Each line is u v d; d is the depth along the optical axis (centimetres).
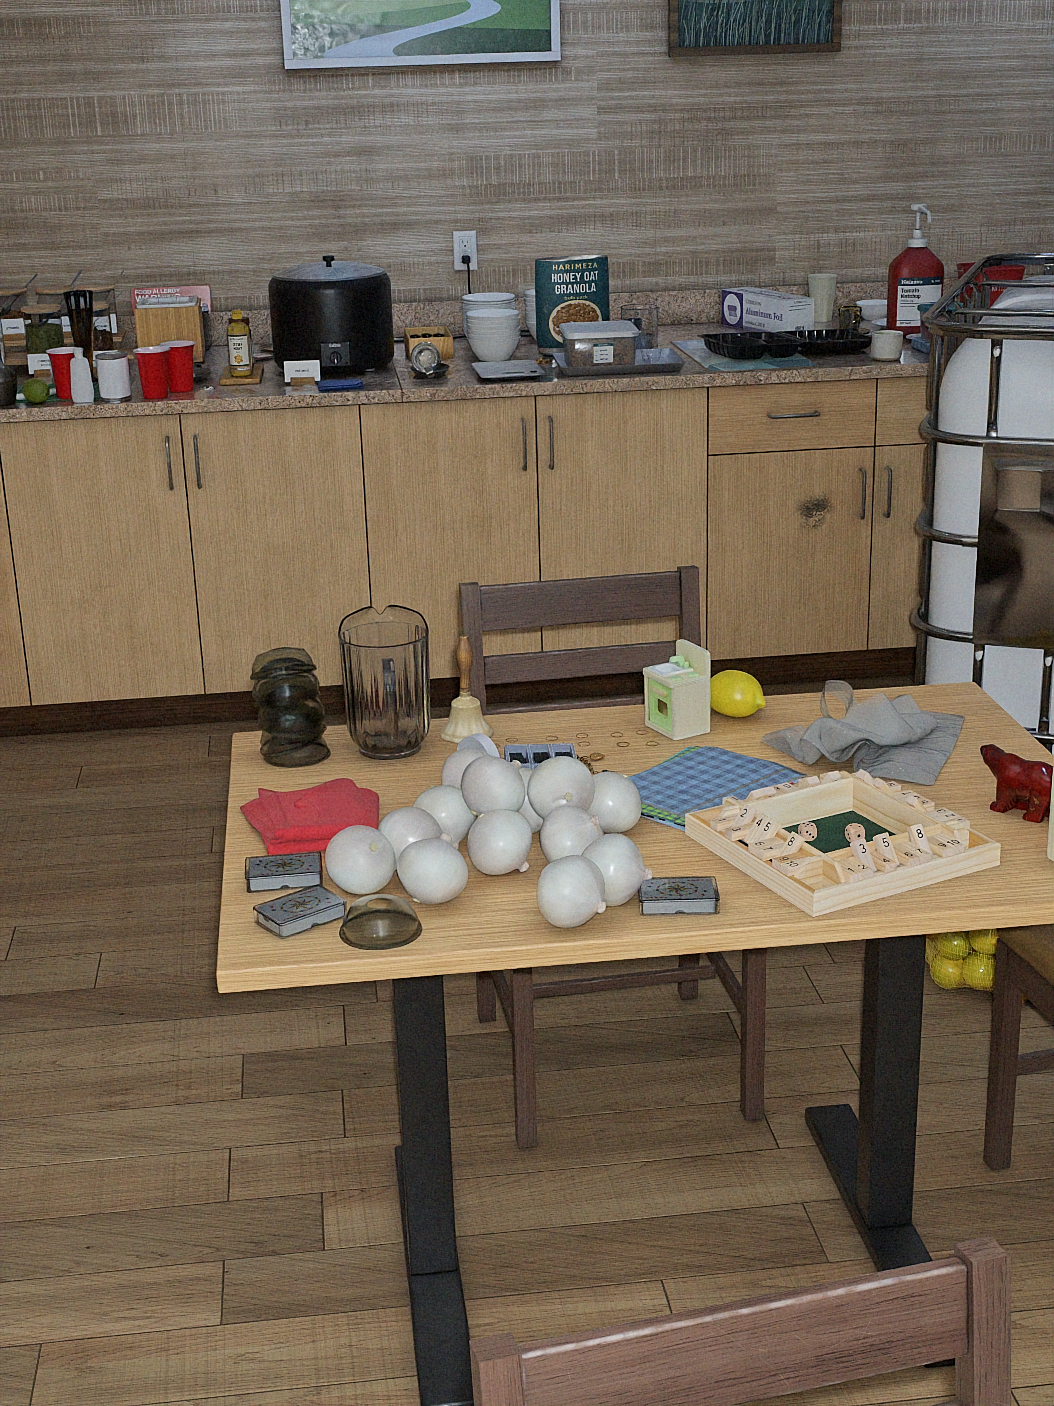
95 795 466.6
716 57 546.0
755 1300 142.3
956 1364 149.9
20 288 536.4
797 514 505.3
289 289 492.4
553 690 522.9
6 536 480.7
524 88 542.2
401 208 549.3
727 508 502.3
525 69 540.5
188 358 481.0
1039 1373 258.8
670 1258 285.2
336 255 551.5
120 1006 364.4
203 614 494.2
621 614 331.7
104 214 539.5
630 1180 304.7
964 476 388.1
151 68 527.9
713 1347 141.0
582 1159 310.8
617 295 563.7
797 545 508.3
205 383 494.5
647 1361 139.8
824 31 546.3
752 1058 315.9
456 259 555.6
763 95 551.3
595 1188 302.9
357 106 538.2
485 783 240.3
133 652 495.3
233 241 546.5
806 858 232.1
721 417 493.6
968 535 388.2
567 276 510.1
